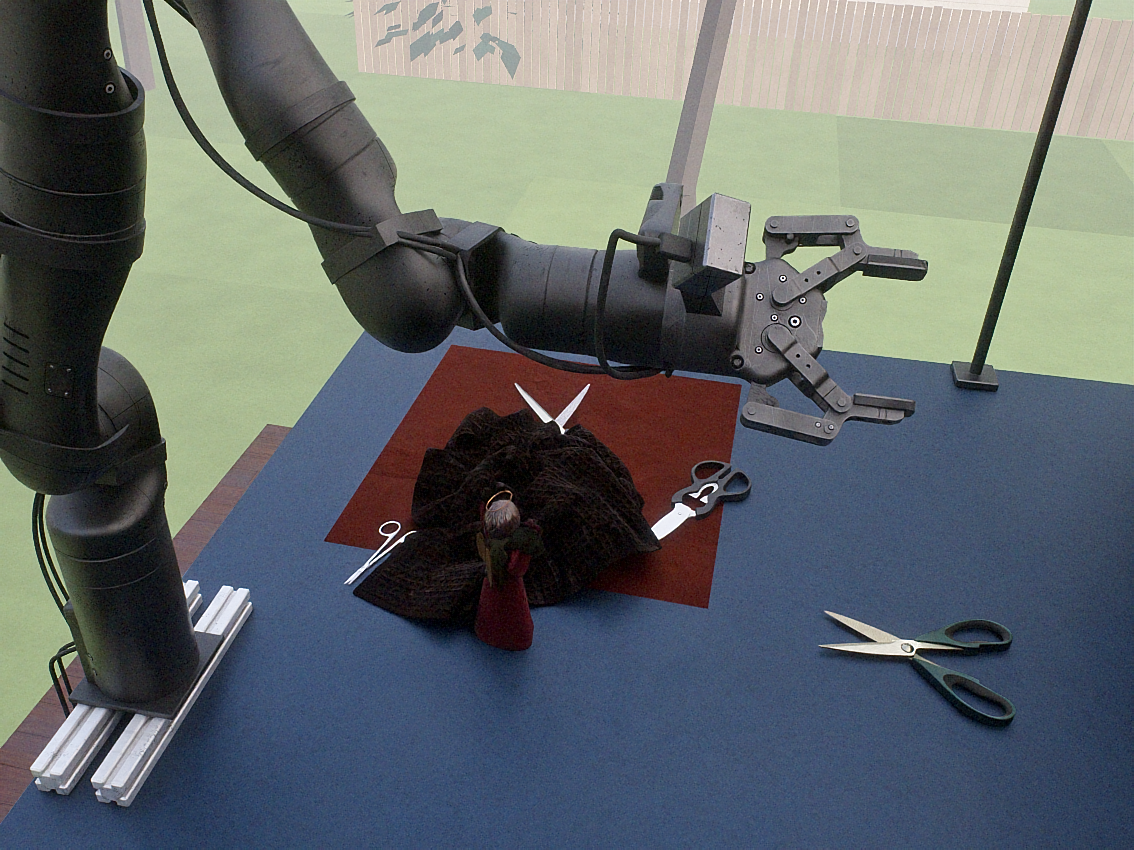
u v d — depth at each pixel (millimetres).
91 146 628
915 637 1078
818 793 913
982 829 887
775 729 971
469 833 869
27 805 879
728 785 917
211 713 967
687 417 1419
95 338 713
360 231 623
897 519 1244
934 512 1258
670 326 630
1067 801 914
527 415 1374
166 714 920
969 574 1164
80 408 738
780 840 873
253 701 981
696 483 1274
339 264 644
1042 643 1076
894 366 1555
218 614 1041
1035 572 1170
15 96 606
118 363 807
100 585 850
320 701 983
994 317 1463
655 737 959
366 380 1476
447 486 1234
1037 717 993
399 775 916
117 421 786
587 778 919
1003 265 1422
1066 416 1451
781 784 920
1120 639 1085
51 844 849
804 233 655
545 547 1142
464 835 868
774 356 640
